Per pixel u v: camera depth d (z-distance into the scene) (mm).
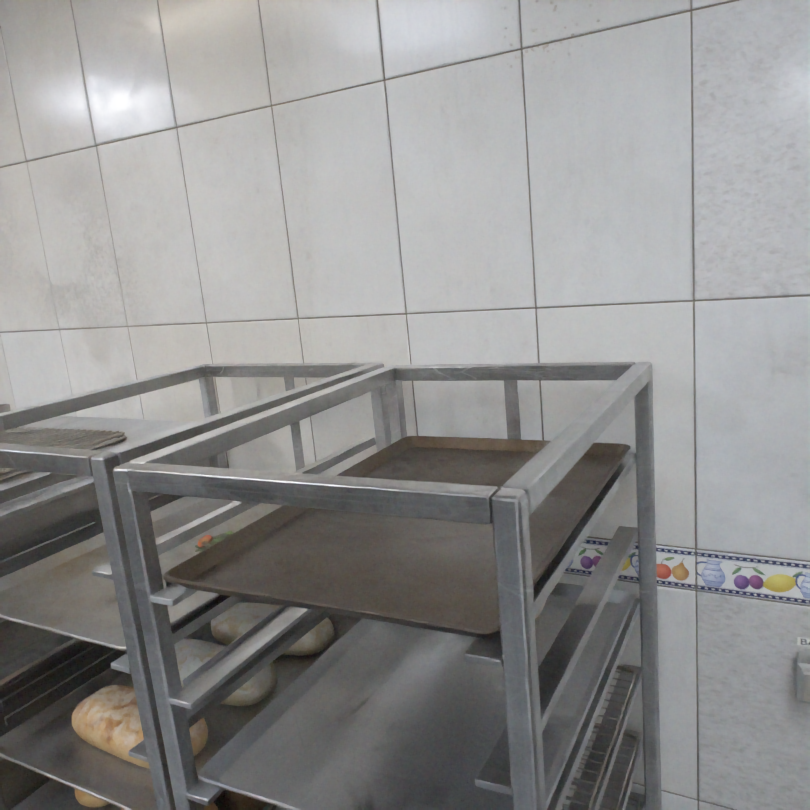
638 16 1077
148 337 1728
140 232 1661
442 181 1284
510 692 620
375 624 1199
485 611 694
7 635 1261
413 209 1323
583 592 985
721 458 1166
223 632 1421
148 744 917
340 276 1431
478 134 1233
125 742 1102
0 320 1987
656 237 1136
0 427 1168
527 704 615
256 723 950
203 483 725
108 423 1730
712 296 1118
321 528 948
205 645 1331
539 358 1276
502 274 1271
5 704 1257
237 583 807
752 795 1273
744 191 1064
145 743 919
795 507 1131
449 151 1265
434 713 956
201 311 1627
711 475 1180
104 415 1870
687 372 1161
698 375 1154
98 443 1487
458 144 1254
